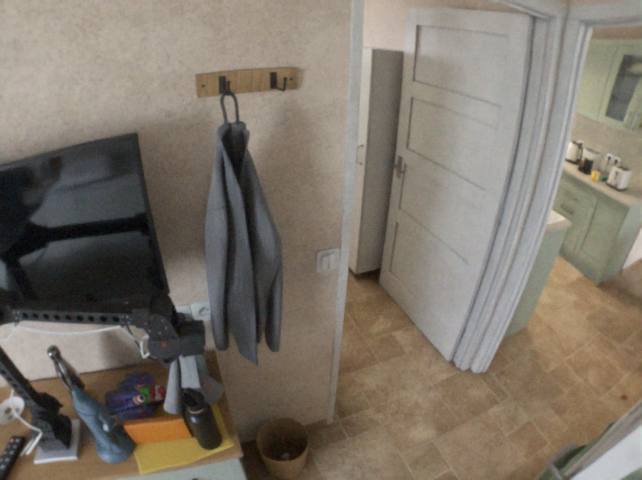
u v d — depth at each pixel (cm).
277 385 152.4
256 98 89.5
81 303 65.2
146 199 77.7
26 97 65.9
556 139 130.8
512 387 199.6
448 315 216.4
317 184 109.3
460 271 197.4
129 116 79.7
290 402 162.8
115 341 111.0
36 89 66.1
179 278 108.4
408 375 214.2
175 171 91.6
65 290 80.0
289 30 82.7
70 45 64.5
